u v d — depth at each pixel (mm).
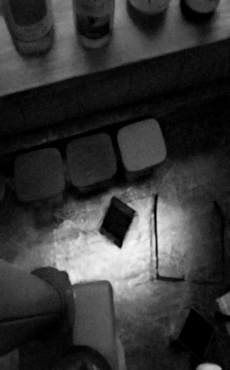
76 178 590
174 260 651
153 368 599
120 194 677
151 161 609
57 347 419
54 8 471
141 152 612
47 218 654
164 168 698
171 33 474
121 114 619
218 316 613
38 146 598
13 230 644
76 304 441
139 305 625
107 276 634
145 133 622
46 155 597
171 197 683
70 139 613
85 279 630
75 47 458
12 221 648
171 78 593
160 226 666
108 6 398
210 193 691
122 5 481
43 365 413
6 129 569
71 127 605
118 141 614
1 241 637
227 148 720
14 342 198
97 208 667
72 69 448
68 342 421
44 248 639
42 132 599
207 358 610
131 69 472
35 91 447
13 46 451
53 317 352
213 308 633
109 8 403
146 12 443
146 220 667
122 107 623
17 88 436
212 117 736
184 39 473
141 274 640
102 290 447
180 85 625
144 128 625
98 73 456
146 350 606
